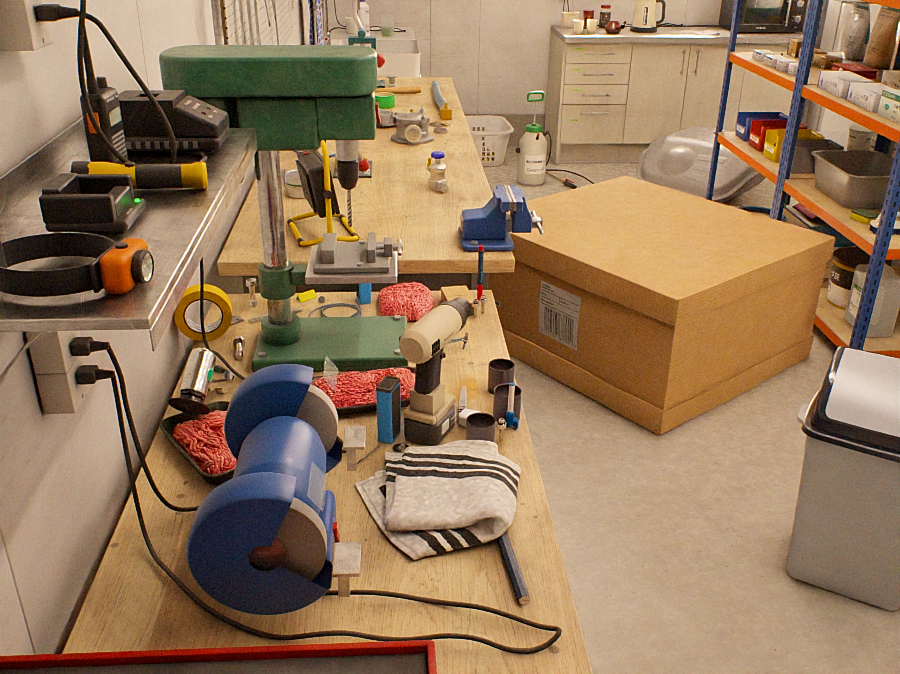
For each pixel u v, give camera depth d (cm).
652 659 222.3
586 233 347.1
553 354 347.5
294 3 443.4
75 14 108.1
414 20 634.5
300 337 186.8
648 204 383.7
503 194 225.7
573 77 603.2
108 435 145.4
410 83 424.5
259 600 113.4
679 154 549.0
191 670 92.5
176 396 170.8
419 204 258.7
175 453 153.5
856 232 349.7
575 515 273.8
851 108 351.6
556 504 278.6
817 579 245.2
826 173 388.6
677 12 643.0
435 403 153.6
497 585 125.0
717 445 309.6
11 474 108.6
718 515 274.5
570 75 602.4
